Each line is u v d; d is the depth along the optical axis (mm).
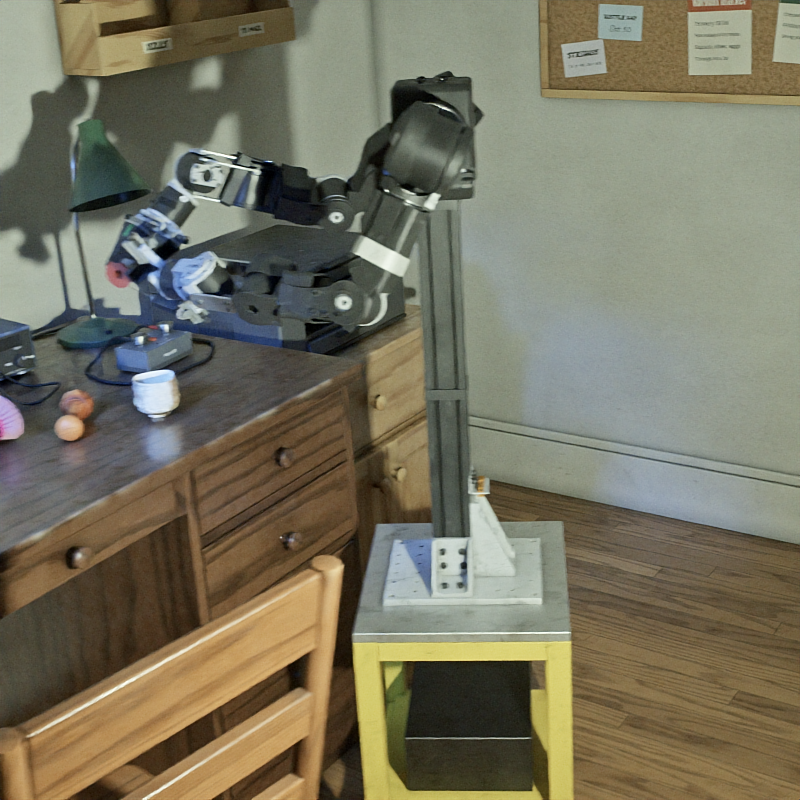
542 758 2167
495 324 3417
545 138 3165
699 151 2962
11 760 1032
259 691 2198
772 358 3024
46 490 1834
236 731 1275
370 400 2735
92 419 2083
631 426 3290
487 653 1940
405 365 2830
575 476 3409
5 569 1669
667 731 2465
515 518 3339
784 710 2506
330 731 2397
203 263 1795
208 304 1801
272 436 2124
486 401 3512
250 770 1300
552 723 1971
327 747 2407
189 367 2282
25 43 2442
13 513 1769
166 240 1947
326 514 2284
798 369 2998
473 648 1939
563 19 3028
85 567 1779
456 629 1940
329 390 2197
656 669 2662
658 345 3175
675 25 2887
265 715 1298
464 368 1946
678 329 3132
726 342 3075
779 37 2771
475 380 3510
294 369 2251
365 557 2788
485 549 2048
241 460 2068
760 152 2885
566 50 3047
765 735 2436
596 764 2385
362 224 1718
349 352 2696
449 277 1909
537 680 2650
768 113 2848
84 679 2274
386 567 2133
